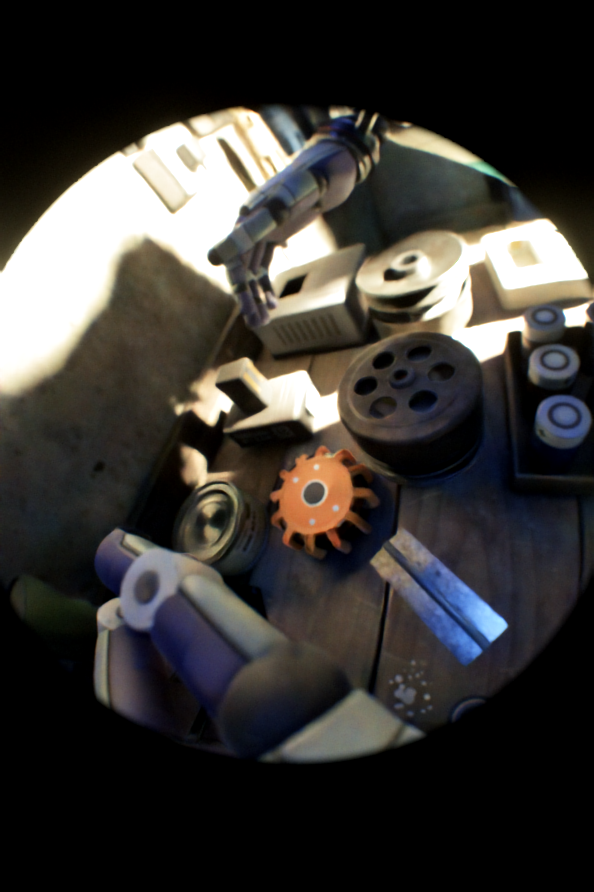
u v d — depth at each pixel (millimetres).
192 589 53
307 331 376
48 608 155
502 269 284
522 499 202
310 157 200
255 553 282
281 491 277
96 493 291
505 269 282
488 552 197
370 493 245
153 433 352
